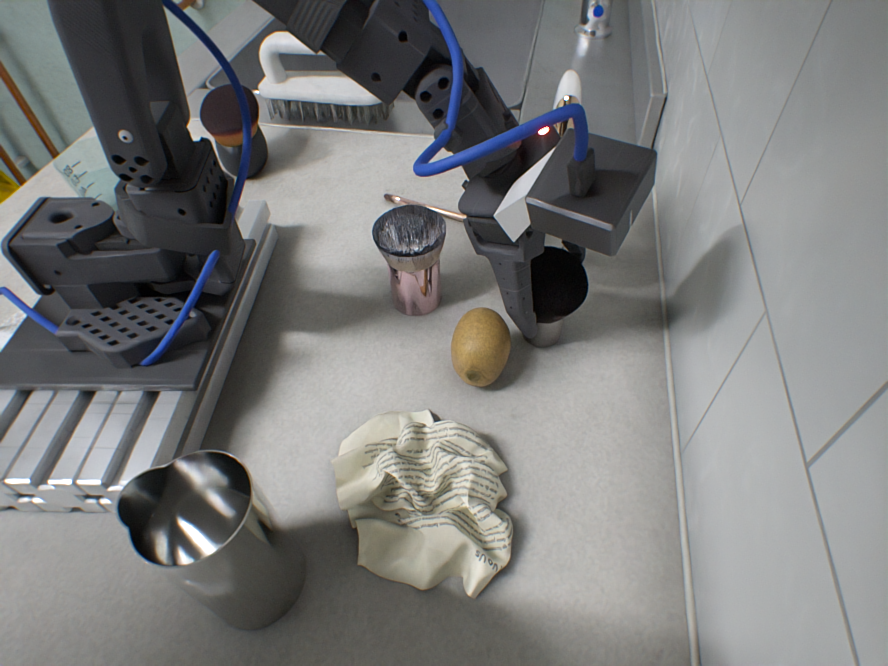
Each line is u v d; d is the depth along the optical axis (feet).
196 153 0.970
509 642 0.885
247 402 1.208
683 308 1.200
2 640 0.907
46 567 0.984
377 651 0.882
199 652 0.888
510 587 0.940
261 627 0.905
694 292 1.132
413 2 0.813
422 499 0.991
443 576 0.941
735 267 0.913
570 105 0.610
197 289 1.019
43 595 0.952
